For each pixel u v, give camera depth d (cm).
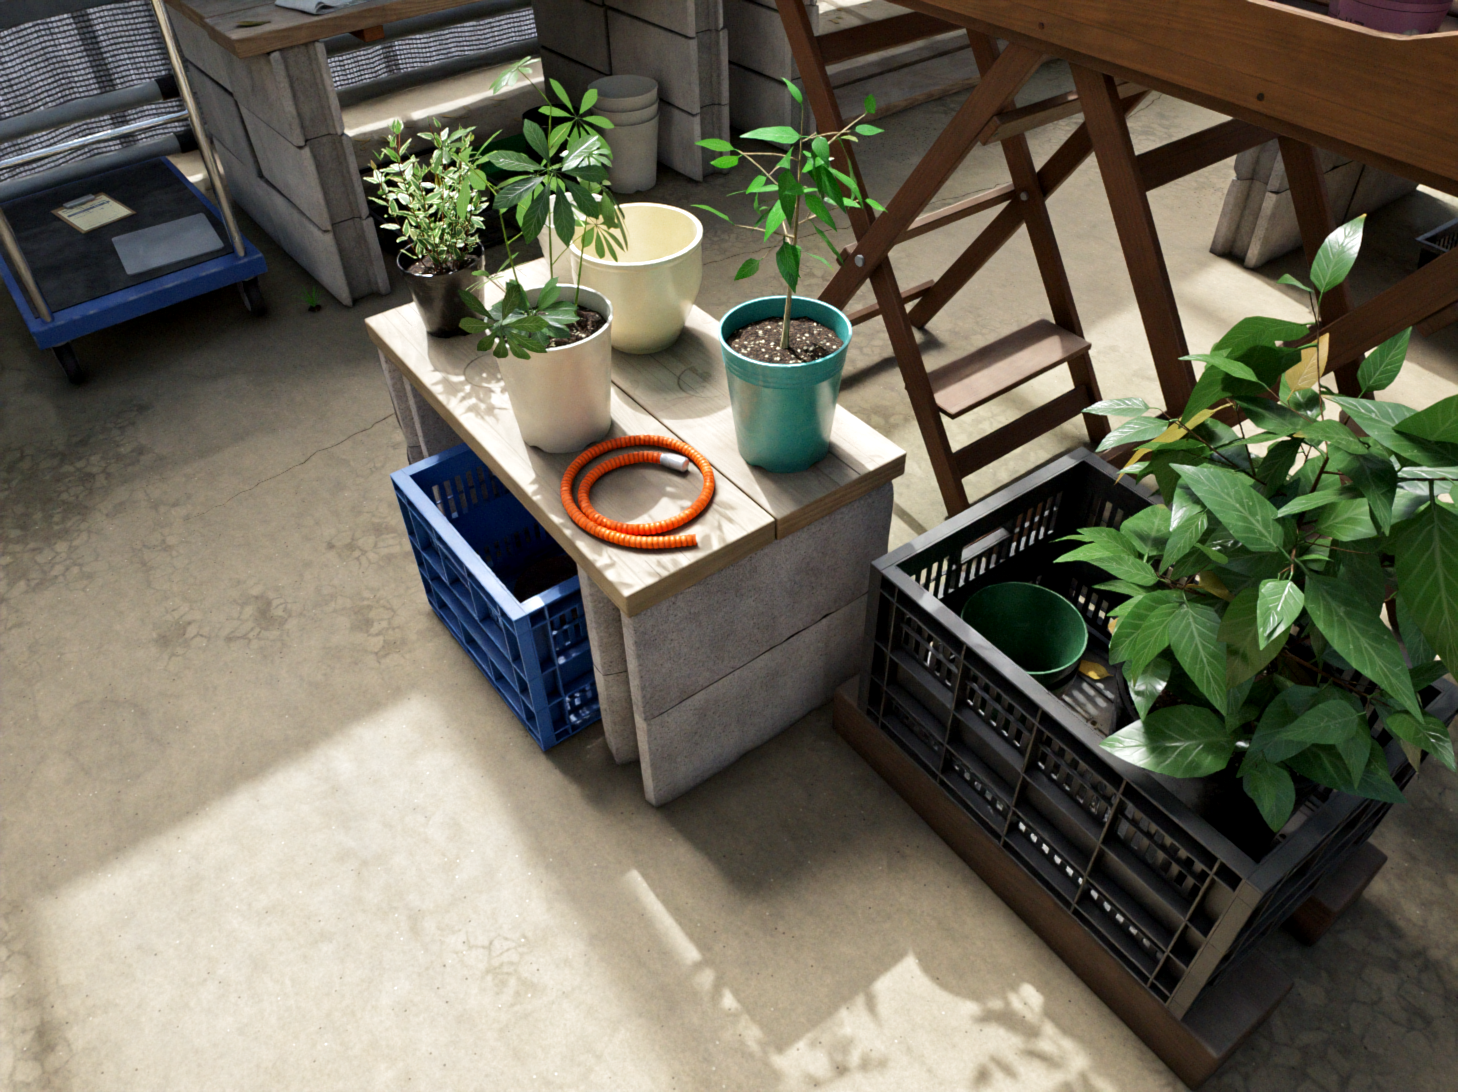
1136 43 111.0
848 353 219.5
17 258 194.7
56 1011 119.6
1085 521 138.5
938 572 127.7
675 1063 114.9
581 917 128.0
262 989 121.6
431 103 333.6
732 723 138.3
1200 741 94.7
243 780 143.6
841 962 123.2
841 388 210.1
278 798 141.4
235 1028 118.2
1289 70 99.1
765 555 122.4
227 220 216.4
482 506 160.6
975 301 234.4
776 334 121.5
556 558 169.8
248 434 203.1
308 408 209.1
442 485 153.7
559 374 119.6
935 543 123.3
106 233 232.9
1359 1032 115.0
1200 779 101.0
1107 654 144.5
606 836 136.3
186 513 185.9
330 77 208.5
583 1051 116.0
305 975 122.9
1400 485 77.8
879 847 134.4
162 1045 116.7
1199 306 231.5
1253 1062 113.1
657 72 274.1
